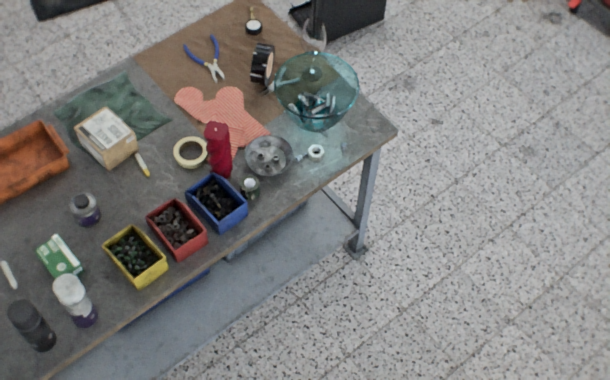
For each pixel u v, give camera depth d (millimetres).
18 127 2325
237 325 2895
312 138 2329
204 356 2828
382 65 3590
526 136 3392
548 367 2836
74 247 2116
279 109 2383
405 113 3444
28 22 3680
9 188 2143
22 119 2341
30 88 3469
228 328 2682
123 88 2412
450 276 3023
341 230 2876
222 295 2725
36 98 3440
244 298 2721
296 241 2847
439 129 3401
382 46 3652
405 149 3340
